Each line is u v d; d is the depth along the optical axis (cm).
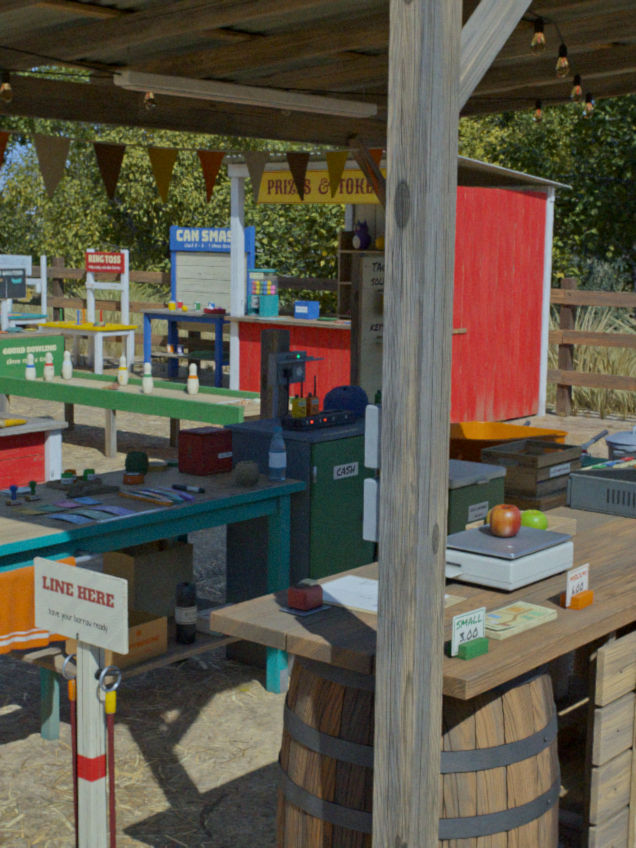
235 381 1267.1
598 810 288.7
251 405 925.5
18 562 394.7
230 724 463.3
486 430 804.2
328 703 263.6
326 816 263.2
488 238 1159.5
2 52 457.6
